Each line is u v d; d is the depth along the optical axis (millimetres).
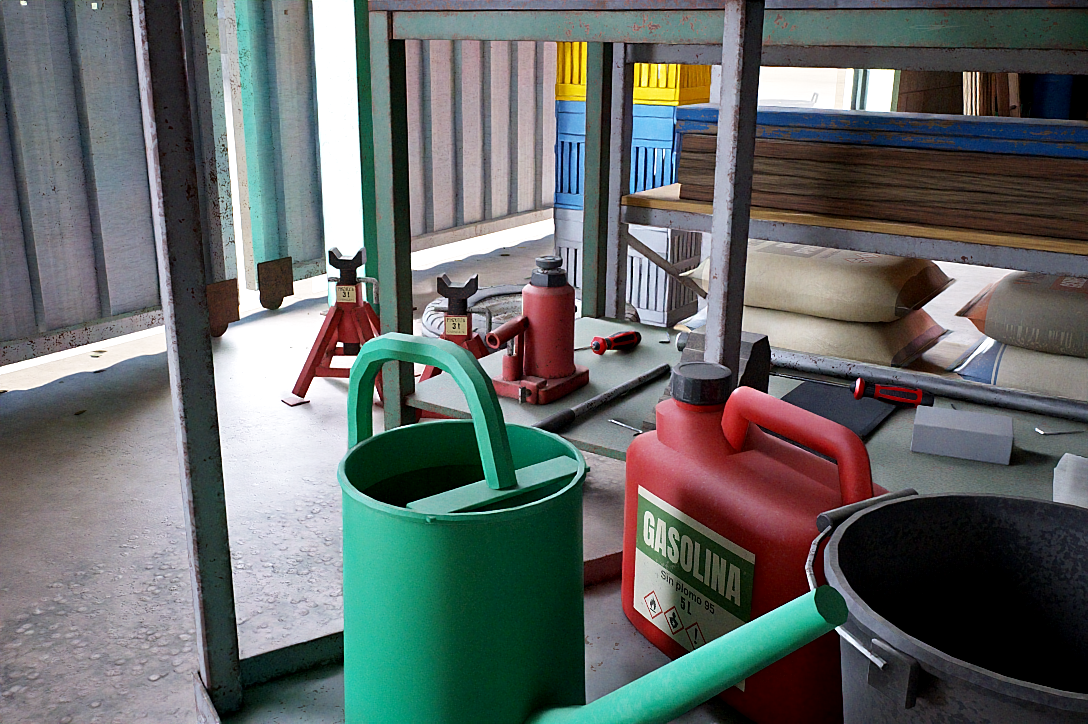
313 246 3063
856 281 1948
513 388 1560
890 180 1772
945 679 552
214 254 2625
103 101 2307
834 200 1837
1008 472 1318
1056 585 742
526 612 732
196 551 817
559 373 1584
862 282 1943
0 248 2174
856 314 1960
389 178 1469
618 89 1981
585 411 1492
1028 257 1651
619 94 1982
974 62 1626
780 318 2063
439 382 1636
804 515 809
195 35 2467
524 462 861
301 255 2998
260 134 2798
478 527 701
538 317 1559
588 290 2004
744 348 1478
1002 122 1681
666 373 1690
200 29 2452
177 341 765
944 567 757
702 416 935
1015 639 759
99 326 2352
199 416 789
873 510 724
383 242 1506
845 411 1515
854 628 625
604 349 1759
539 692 756
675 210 1979
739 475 876
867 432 1435
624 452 1372
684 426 929
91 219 2357
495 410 735
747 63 966
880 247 1778
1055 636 746
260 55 2781
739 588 837
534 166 3927
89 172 2323
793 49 1778
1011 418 1389
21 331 2270
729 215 1006
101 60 2286
